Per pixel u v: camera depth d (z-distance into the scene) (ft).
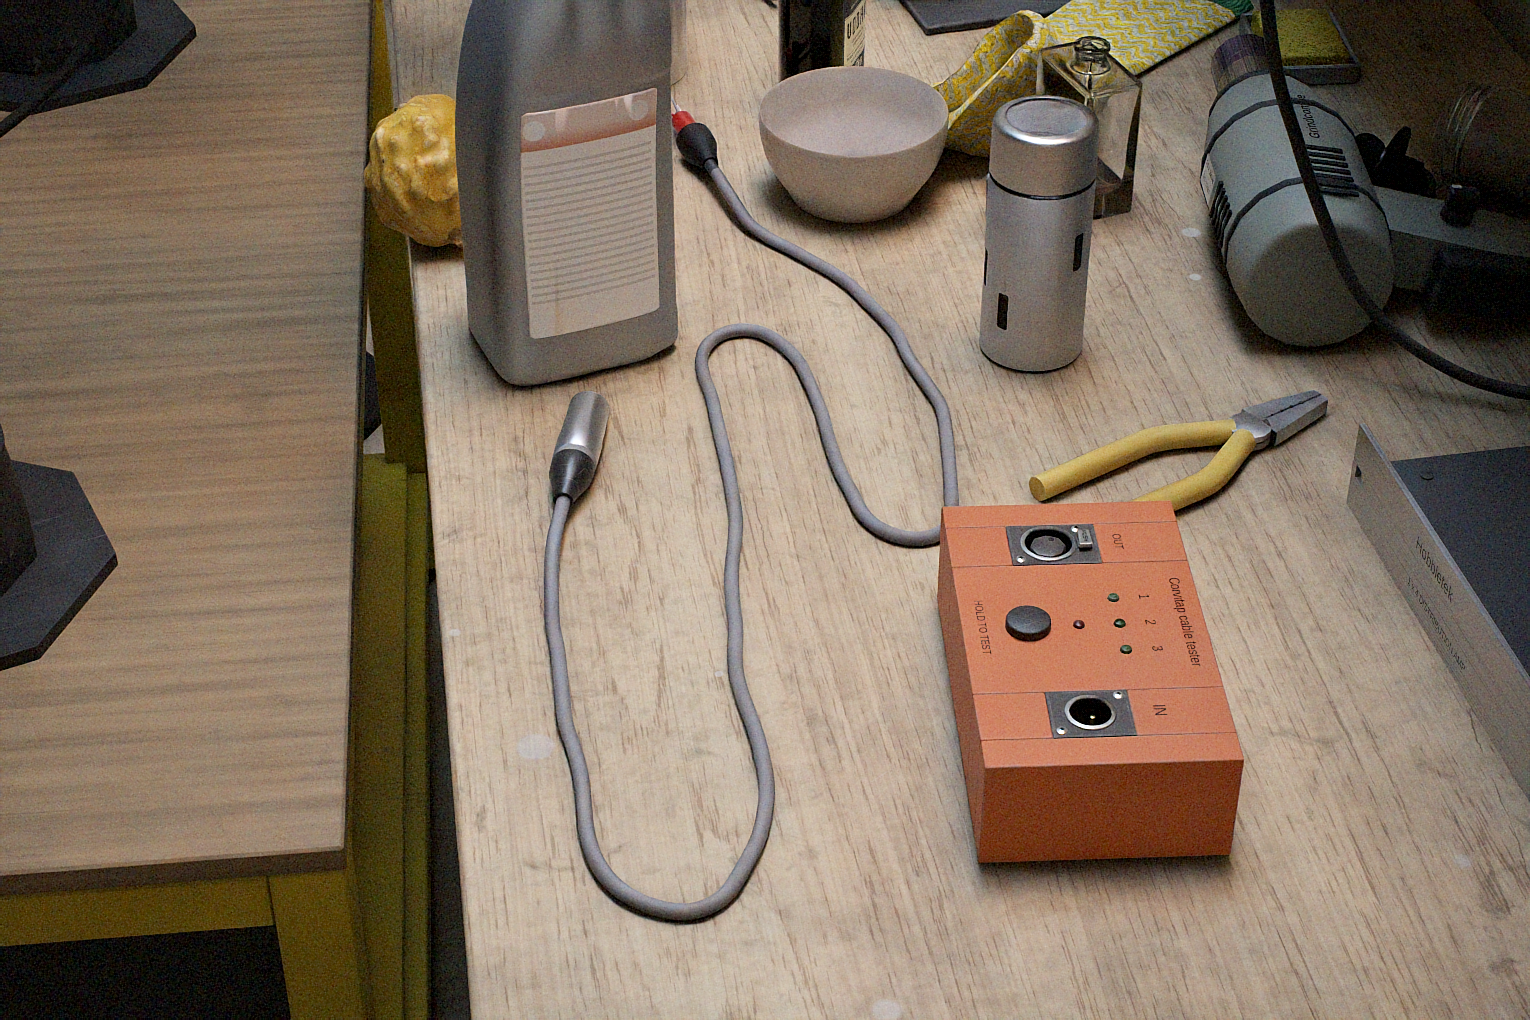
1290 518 3.805
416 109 4.332
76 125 6.038
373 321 7.708
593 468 3.846
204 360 5.248
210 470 4.946
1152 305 4.270
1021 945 3.126
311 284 5.479
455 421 4.009
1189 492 3.804
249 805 4.207
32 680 4.457
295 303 5.419
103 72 6.186
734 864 3.237
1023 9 5.099
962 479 3.884
